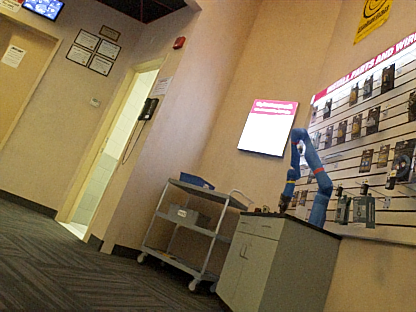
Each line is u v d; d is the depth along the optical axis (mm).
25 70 4223
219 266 3105
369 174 1948
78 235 3268
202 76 3609
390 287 1504
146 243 3257
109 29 4418
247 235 2422
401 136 1814
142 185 3140
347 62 2895
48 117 4054
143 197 3165
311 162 2133
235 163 3491
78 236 3206
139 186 3114
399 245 1551
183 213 3054
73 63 4243
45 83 4119
